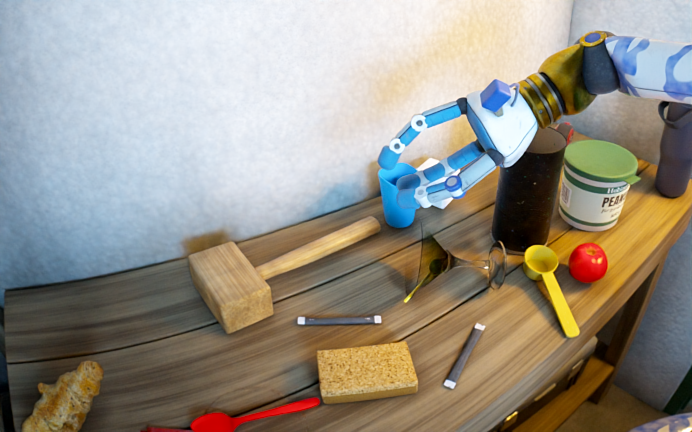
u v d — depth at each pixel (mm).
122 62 453
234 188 588
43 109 379
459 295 561
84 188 422
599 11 1083
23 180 356
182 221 530
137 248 479
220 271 461
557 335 494
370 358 409
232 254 499
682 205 806
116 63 447
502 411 428
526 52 1037
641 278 698
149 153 489
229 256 494
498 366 441
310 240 631
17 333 253
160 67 491
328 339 450
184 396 306
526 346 475
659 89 418
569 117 1165
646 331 991
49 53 382
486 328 502
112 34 440
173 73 504
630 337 931
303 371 394
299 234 640
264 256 574
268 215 635
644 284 897
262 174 620
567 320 511
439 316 519
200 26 523
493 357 455
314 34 649
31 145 366
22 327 268
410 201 408
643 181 899
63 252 392
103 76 436
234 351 394
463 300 552
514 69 1017
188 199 535
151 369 322
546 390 774
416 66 806
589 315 530
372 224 665
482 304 546
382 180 682
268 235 622
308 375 390
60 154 397
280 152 638
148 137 487
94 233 431
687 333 904
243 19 565
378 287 557
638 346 1006
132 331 363
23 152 358
